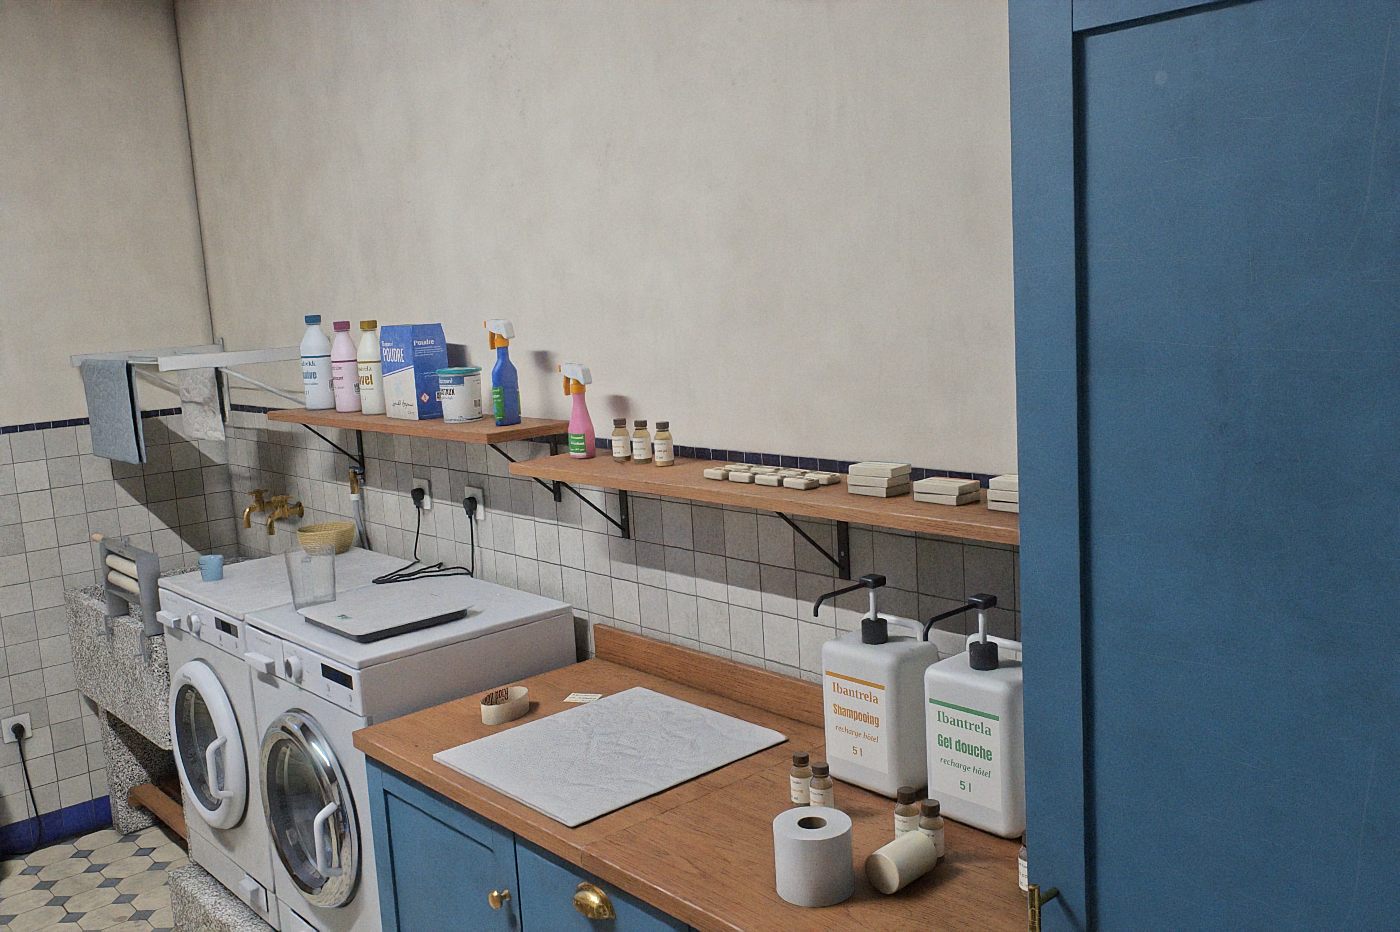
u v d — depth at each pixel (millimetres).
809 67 2219
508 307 3052
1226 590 1130
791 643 2460
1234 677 1136
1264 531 1096
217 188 4301
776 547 2453
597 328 2794
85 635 4048
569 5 2705
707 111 2430
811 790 1996
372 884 2688
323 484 3992
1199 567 1146
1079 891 1287
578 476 2511
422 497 3483
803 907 1731
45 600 4214
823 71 2196
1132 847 1241
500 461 3175
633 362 2714
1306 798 1102
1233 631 1131
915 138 2067
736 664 2568
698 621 2668
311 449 4023
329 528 3787
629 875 1863
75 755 4313
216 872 3477
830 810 1806
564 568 3025
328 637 2776
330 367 3590
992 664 1913
